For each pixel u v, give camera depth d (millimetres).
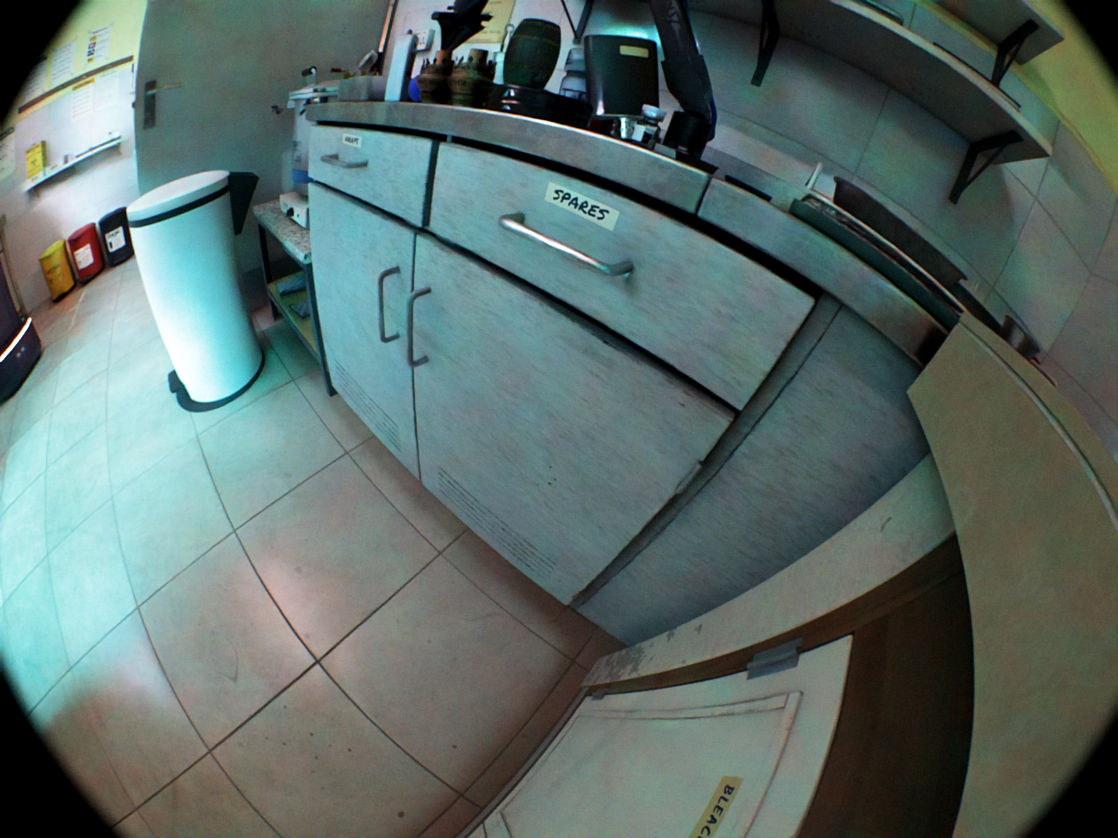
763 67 463
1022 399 70
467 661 616
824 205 274
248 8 329
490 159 304
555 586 656
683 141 399
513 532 630
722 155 614
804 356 254
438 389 546
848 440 257
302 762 316
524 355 404
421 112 310
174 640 337
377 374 667
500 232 341
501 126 275
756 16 369
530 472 505
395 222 432
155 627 321
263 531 641
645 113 308
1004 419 79
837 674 138
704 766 163
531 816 251
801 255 203
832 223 261
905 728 66
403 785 367
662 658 406
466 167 323
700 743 193
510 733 519
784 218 198
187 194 432
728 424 301
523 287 369
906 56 211
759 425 304
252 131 709
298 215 735
